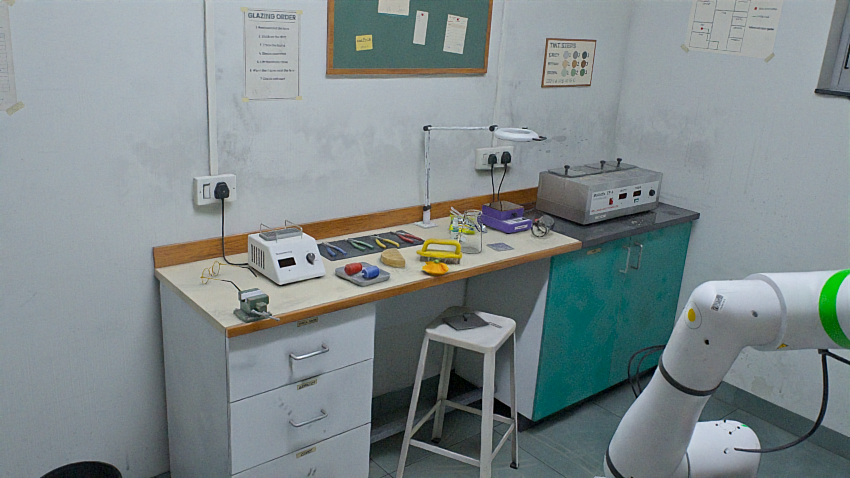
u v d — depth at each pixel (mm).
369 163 2756
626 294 3230
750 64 3139
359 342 2262
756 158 3181
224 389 2020
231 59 2288
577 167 3337
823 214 2999
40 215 2048
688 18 3327
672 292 3504
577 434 3119
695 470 1326
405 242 2701
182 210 2320
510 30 3048
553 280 2841
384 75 2689
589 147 3626
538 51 3194
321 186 2642
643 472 1290
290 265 2240
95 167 2110
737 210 3284
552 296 2866
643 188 3281
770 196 3158
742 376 3387
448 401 2902
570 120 3470
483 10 2903
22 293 2074
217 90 2286
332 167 2651
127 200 2196
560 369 3048
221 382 2030
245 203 2459
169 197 2280
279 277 2205
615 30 3506
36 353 2145
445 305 3178
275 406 2116
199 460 2273
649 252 3260
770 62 3072
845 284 1049
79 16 1975
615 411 3322
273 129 2452
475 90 3011
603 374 3290
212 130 2297
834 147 2927
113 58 2060
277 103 2435
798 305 1084
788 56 3012
